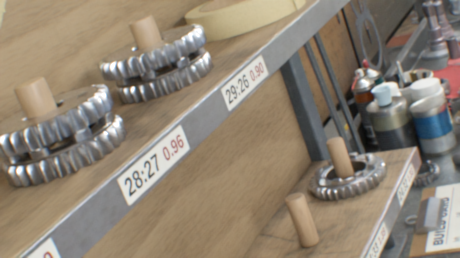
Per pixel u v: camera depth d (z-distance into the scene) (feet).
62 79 1.813
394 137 4.776
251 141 2.584
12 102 1.661
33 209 1.225
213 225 2.296
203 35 1.727
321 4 2.163
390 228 2.385
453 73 6.152
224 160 2.410
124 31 2.055
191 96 1.584
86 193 1.208
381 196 2.478
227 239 2.354
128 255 1.927
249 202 2.509
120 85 1.709
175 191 2.150
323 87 3.530
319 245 2.309
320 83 3.527
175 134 1.422
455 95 5.658
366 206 2.448
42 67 1.759
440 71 6.307
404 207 4.265
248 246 2.460
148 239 2.009
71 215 1.149
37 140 1.327
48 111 1.396
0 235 1.159
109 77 1.696
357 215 2.410
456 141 4.870
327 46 5.282
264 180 2.623
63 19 1.848
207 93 1.568
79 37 1.890
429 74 5.259
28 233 1.122
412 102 5.108
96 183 1.240
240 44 1.933
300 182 2.826
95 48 1.938
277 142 2.754
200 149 2.298
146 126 1.478
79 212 1.165
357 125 5.314
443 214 4.001
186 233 2.166
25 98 1.380
